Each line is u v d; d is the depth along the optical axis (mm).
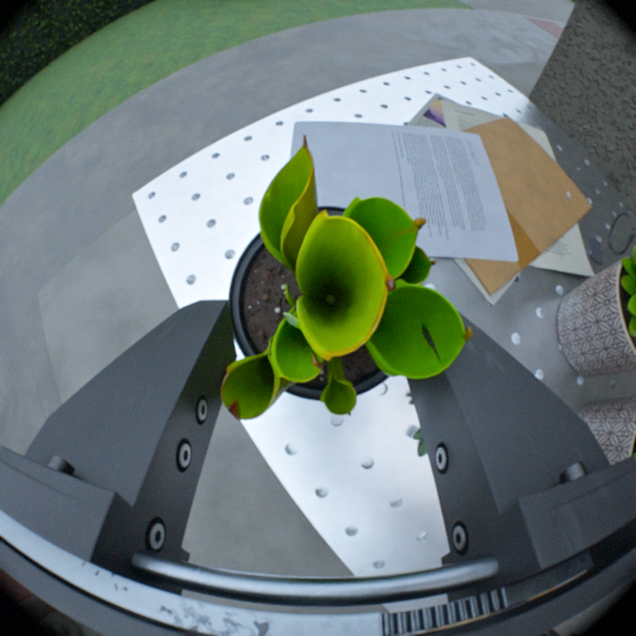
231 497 920
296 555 848
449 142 353
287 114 383
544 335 279
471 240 309
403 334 97
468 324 86
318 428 266
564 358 270
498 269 299
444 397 67
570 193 332
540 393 59
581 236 315
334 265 89
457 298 296
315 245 70
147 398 59
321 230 65
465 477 51
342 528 236
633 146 298
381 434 262
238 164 357
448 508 55
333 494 247
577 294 255
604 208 330
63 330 1122
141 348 75
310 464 256
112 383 62
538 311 296
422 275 91
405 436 260
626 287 184
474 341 78
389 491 245
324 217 61
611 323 193
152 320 1118
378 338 106
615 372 212
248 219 331
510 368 68
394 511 239
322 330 71
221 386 89
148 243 1223
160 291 1153
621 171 357
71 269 1214
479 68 432
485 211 320
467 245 308
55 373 1063
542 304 290
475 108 384
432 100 390
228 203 339
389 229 85
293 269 130
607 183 346
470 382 64
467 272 303
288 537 872
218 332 89
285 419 269
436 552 221
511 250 304
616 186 387
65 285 1190
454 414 60
